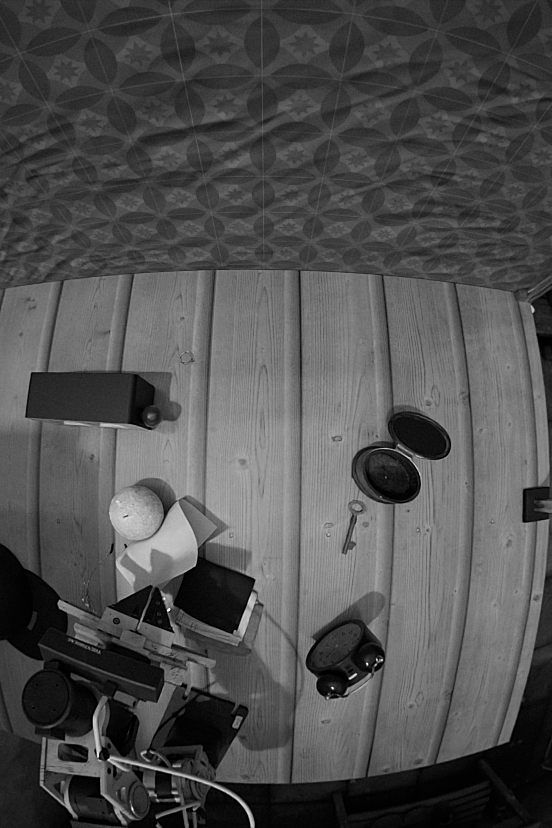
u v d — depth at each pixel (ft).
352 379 1.862
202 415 1.830
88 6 0.473
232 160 1.140
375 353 1.885
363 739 1.529
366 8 0.528
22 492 1.756
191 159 1.124
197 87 0.810
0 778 1.691
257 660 1.627
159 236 1.611
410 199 1.297
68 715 0.686
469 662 1.603
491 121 0.816
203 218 1.490
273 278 1.951
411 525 1.743
